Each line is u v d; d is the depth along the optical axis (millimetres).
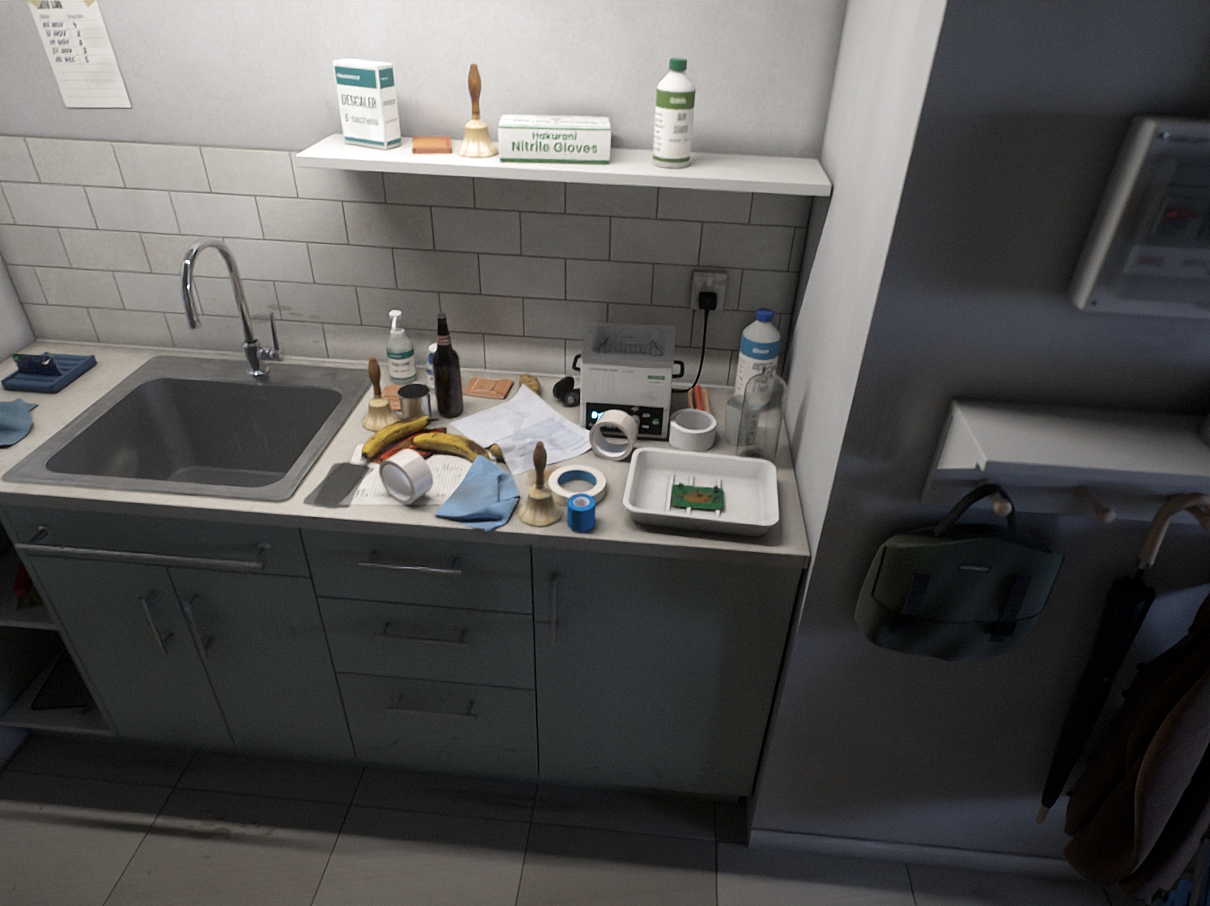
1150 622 1396
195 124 1679
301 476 1549
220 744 1924
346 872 1805
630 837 1896
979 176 1004
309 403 1875
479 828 1903
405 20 1533
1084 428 1118
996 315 1105
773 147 1605
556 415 1777
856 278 1228
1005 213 1027
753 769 1798
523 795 1979
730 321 1818
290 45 1576
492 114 1616
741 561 1427
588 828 1913
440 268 1806
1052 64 927
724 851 1874
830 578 1402
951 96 955
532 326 1868
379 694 1762
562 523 1458
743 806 1973
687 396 1821
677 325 1835
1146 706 1371
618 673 1654
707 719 1713
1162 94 935
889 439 1232
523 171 1479
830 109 1537
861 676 1536
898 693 1554
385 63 1499
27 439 1634
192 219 1791
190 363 1927
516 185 1685
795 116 1569
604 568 1492
